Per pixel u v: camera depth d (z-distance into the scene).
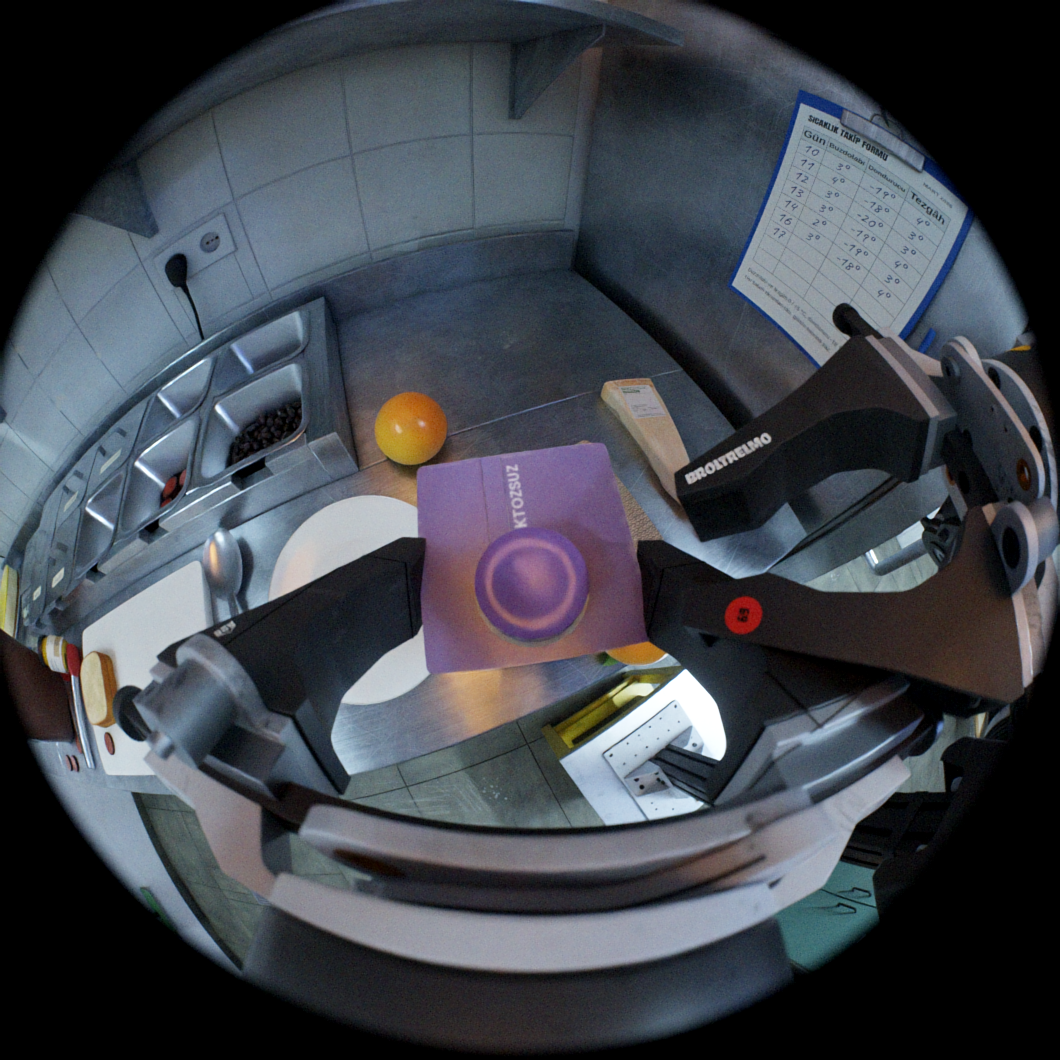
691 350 0.489
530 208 0.512
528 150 0.393
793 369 0.331
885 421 0.055
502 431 0.414
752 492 0.080
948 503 0.104
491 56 0.194
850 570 1.290
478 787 0.919
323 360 0.371
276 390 0.383
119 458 0.299
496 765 0.958
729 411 0.470
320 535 0.332
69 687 0.163
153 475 0.336
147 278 0.242
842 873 0.341
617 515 0.114
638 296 0.539
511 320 0.521
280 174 0.262
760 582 0.060
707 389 0.495
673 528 0.365
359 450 0.396
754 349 0.376
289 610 0.066
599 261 0.581
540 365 0.471
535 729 1.020
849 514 0.328
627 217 0.449
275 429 0.384
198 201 0.208
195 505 0.281
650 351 0.503
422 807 0.870
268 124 0.169
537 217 0.535
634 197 0.407
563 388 0.451
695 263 0.390
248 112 0.126
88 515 0.264
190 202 0.198
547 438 0.411
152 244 0.203
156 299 0.286
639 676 0.934
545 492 0.118
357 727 0.263
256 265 0.376
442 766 0.946
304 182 0.298
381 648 0.090
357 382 0.450
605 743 0.613
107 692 0.182
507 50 0.185
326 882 0.648
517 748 0.990
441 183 0.409
